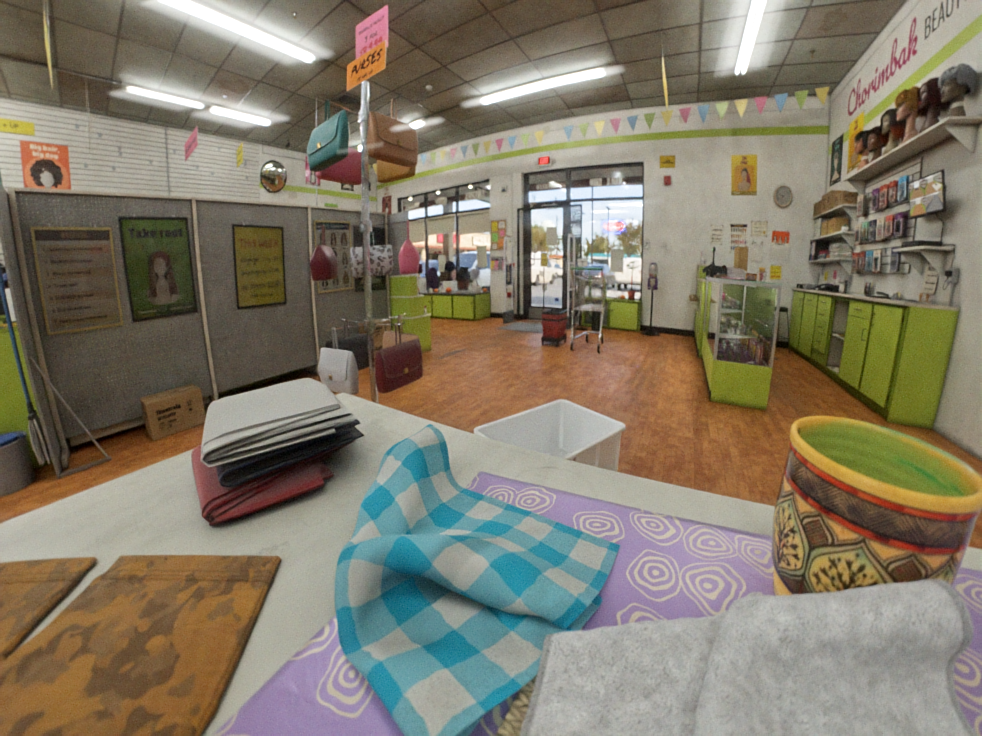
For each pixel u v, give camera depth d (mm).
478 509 262
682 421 2525
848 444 165
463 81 5022
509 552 184
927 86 1909
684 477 1813
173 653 126
